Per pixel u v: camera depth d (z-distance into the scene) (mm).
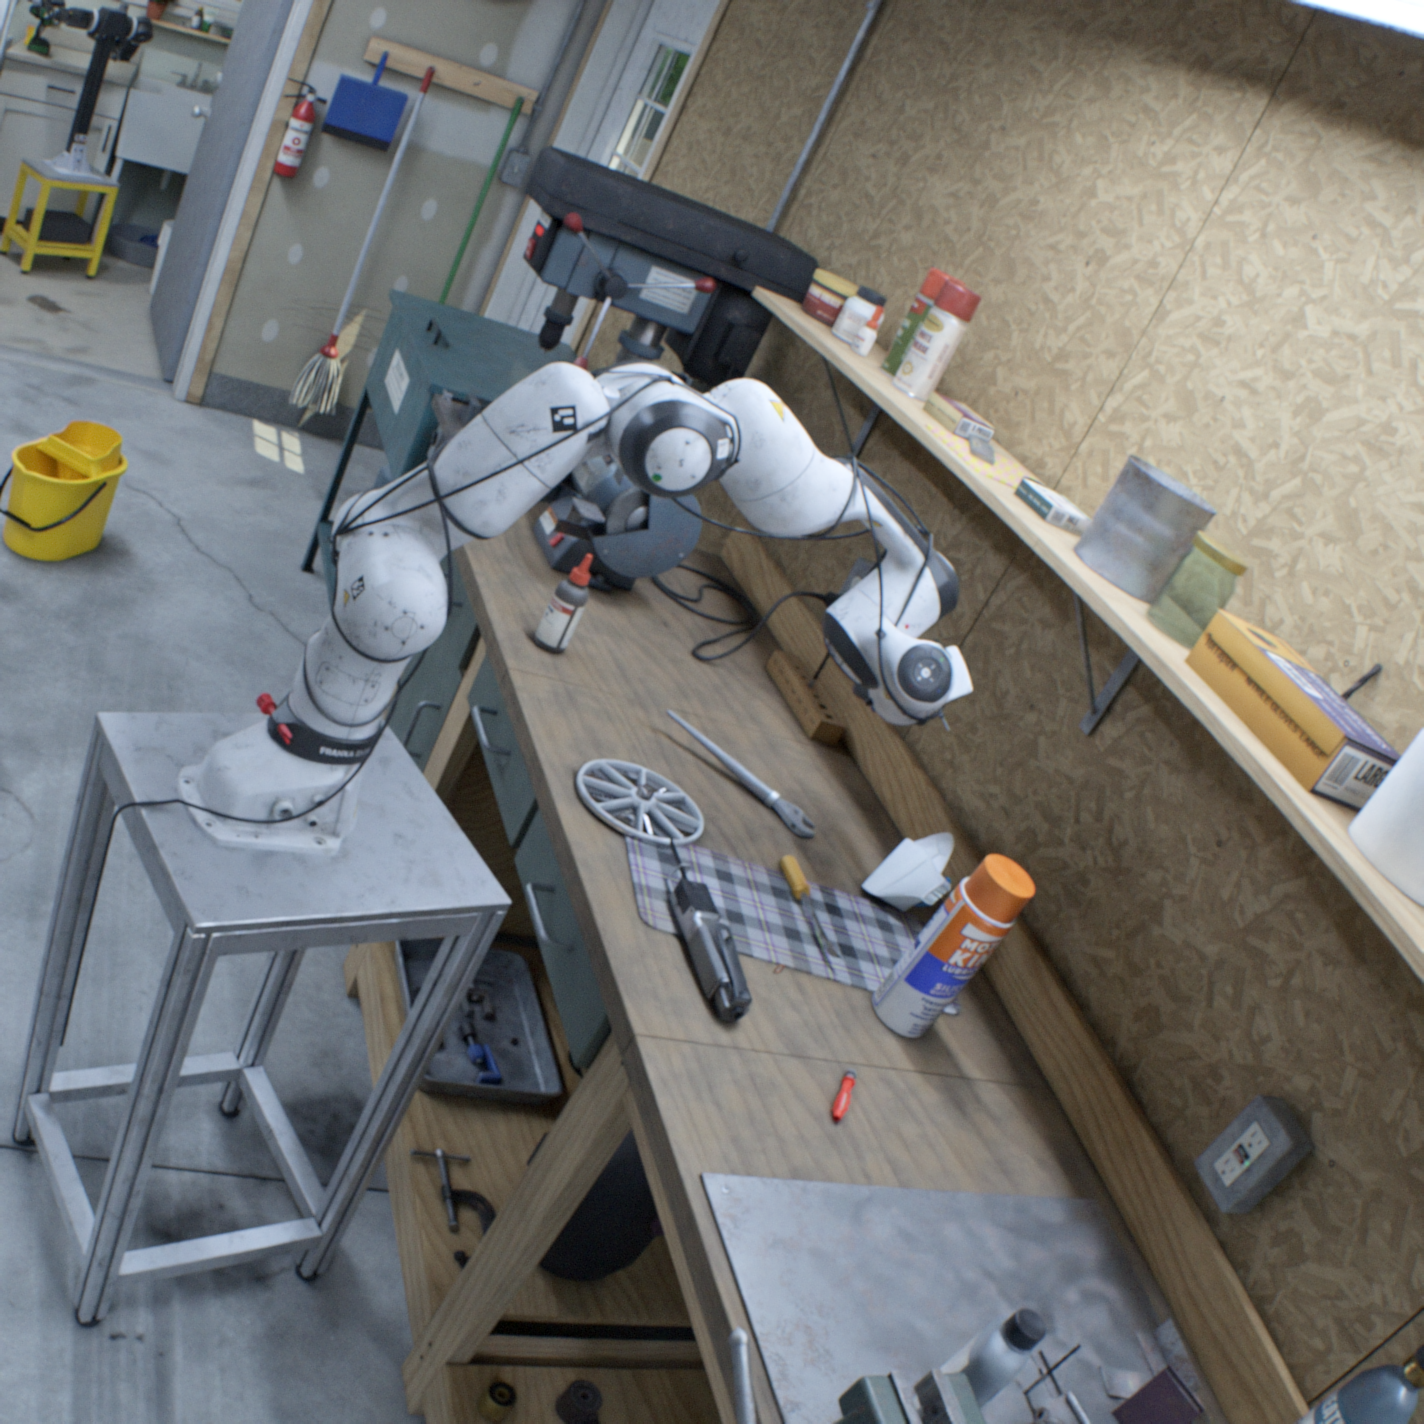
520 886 2646
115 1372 1867
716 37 3142
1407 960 985
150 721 1659
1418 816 1041
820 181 2558
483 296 4702
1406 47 1206
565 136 4216
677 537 2194
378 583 1337
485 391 3017
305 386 4734
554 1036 2531
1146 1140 1478
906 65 2284
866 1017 1612
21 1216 2008
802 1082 1467
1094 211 1766
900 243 2259
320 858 1572
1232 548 1491
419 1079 1832
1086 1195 1497
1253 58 1452
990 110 2024
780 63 2785
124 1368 1877
